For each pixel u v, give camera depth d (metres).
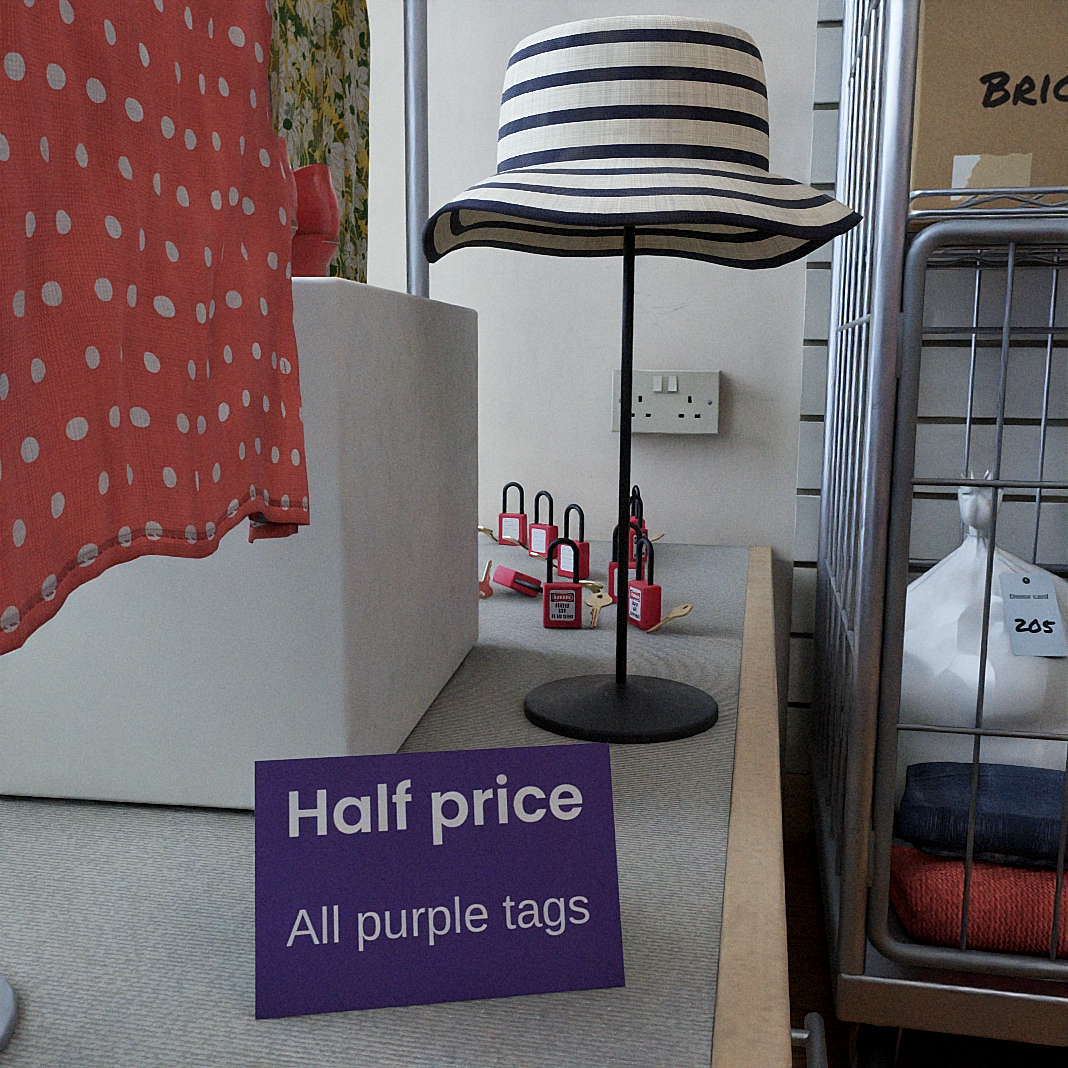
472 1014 0.446
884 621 0.898
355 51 1.307
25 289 0.325
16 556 0.322
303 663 0.614
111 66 0.362
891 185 0.843
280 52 1.100
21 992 0.459
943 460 1.474
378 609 0.669
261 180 0.469
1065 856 0.944
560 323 1.564
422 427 0.770
